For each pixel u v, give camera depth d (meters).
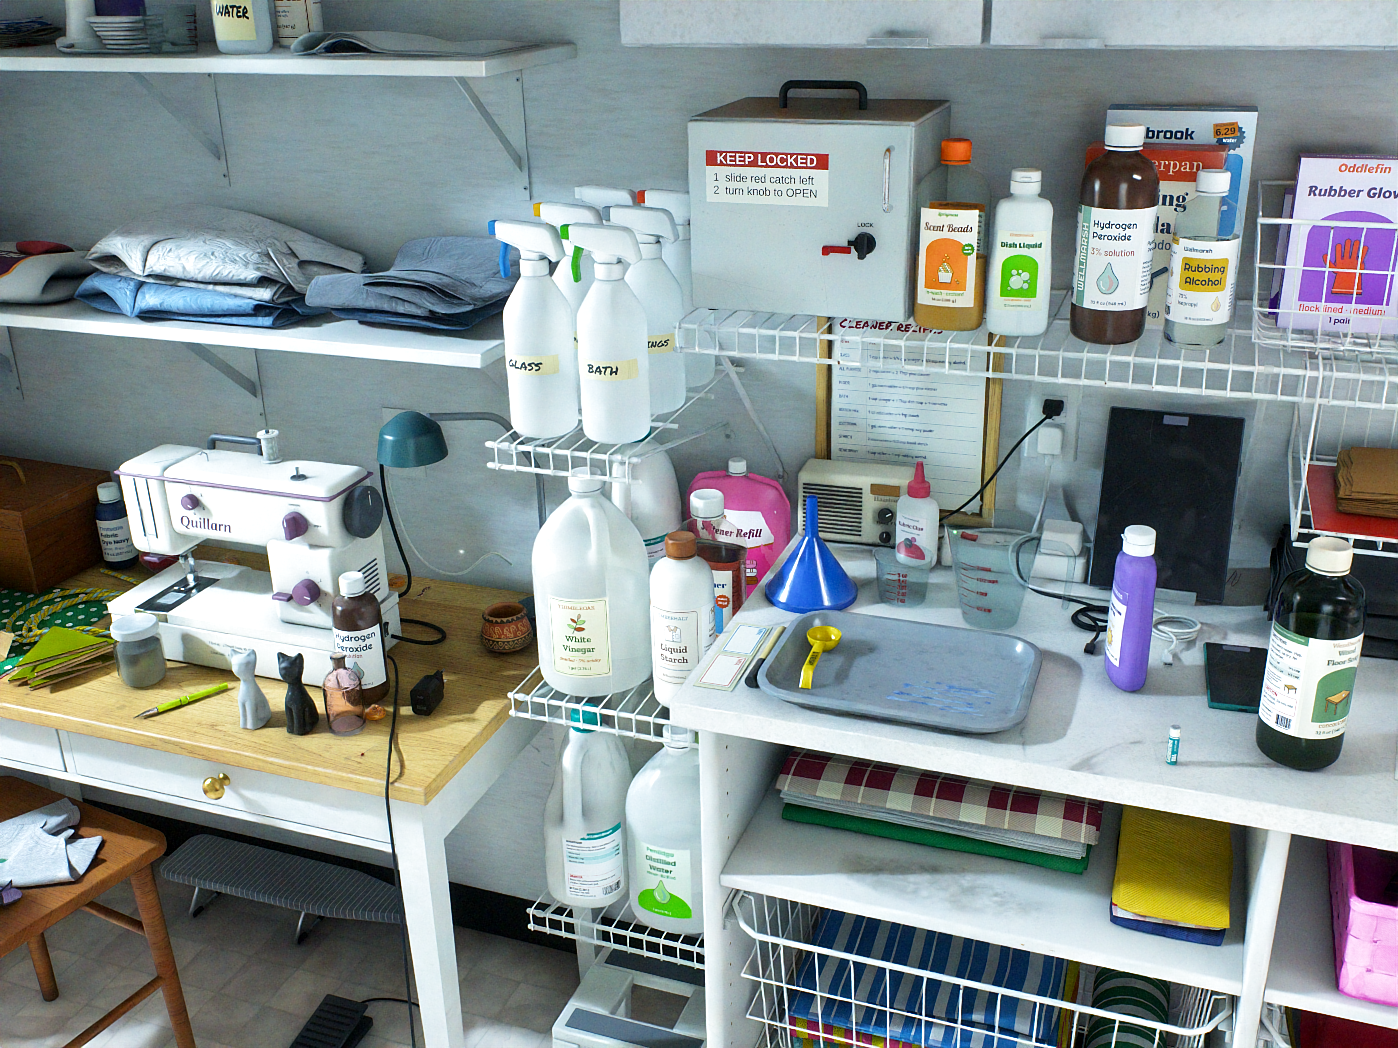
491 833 2.552
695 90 1.898
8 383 2.550
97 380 2.472
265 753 1.861
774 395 2.027
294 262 2.006
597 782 1.990
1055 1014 1.773
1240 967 1.505
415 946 1.932
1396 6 1.298
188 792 1.982
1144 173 1.488
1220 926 1.523
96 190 2.315
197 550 2.486
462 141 2.048
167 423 2.453
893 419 1.967
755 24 1.509
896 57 1.790
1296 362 1.760
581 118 1.970
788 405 2.026
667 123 1.929
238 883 2.621
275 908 2.731
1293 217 1.542
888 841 1.726
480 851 2.579
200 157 2.219
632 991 2.495
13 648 2.152
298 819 1.924
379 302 1.834
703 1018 2.115
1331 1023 1.657
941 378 1.920
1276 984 1.480
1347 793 1.375
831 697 1.562
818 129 1.593
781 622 1.740
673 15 1.536
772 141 1.617
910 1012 1.780
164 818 2.852
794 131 1.604
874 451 1.995
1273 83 1.652
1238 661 1.606
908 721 1.504
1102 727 1.497
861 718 1.525
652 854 1.918
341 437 2.331
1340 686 1.367
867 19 1.467
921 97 1.798
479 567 2.332
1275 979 1.486
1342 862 1.511
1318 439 1.786
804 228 1.643
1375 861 1.660
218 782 1.916
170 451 2.078
